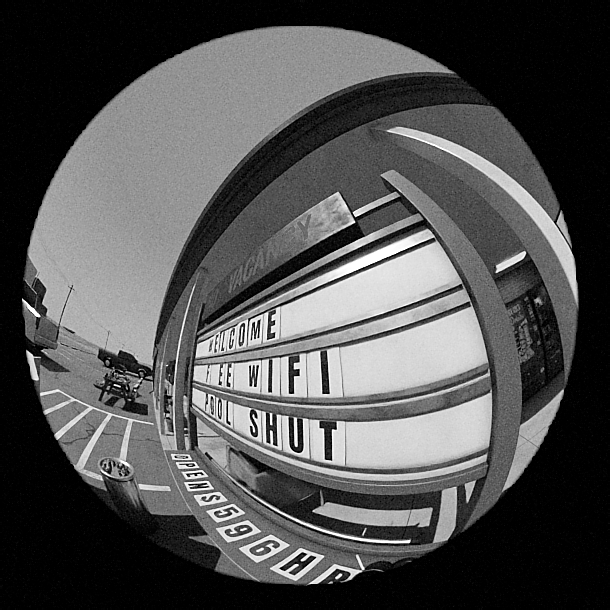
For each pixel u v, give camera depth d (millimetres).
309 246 531
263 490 564
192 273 1678
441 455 128
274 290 624
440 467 112
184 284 1857
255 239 1331
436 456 135
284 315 565
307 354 445
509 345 103
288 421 392
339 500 728
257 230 1243
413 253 332
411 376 254
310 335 459
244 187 894
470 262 201
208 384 786
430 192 792
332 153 685
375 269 395
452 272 251
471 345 184
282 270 629
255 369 562
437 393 203
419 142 254
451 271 253
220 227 1180
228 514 199
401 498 481
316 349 429
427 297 276
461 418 142
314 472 269
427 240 311
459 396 162
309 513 570
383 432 238
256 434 441
